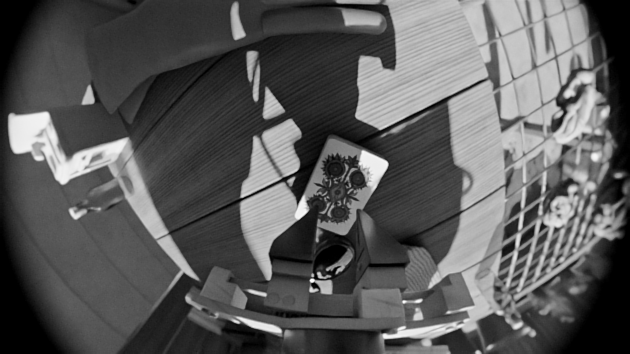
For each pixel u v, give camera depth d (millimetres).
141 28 98
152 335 358
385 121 153
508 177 952
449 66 129
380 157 152
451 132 148
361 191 159
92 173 417
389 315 61
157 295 455
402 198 174
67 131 106
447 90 137
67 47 359
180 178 196
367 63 140
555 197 132
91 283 279
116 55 104
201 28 100
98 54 99
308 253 94
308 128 162
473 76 128
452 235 184
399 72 138
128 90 126
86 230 336
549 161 843
